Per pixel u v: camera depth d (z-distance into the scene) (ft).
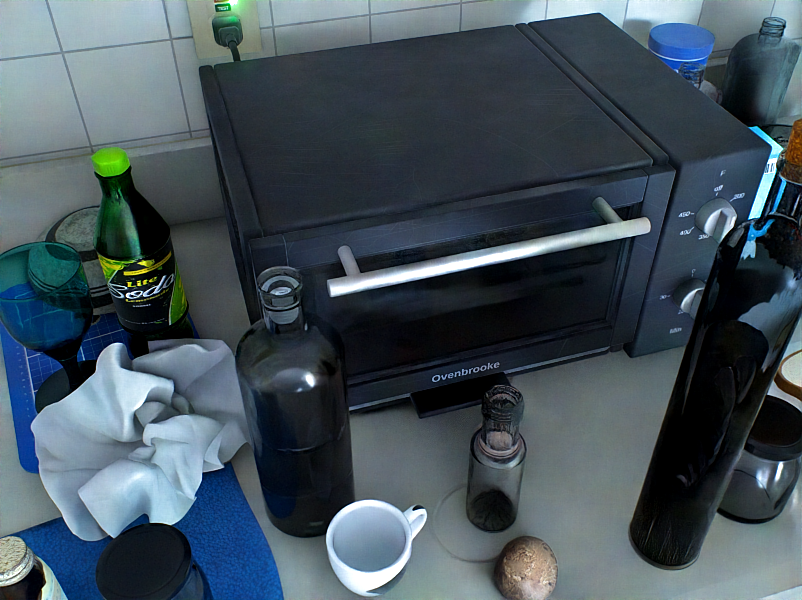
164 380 2.240
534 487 2.211
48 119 2.812
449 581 2.001
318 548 2.074
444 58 2.496
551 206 1.975
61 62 2.705
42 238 2.566
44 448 2.236
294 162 2.040
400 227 1.876
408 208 1.905
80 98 2.799
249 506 2.166
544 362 2.418
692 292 2.291
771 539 2.085
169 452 2.128
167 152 2.954
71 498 2.115
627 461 2.275
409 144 2.103
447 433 2.356
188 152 2.978
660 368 2.549
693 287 2.296
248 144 2.109
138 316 2.322
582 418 2.395
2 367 2.577
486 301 2.502
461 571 2.021
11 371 2.549
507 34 2.629
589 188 1.975
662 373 2.532
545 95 2.304
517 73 2.413
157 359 2.335
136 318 2.328
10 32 2.600
